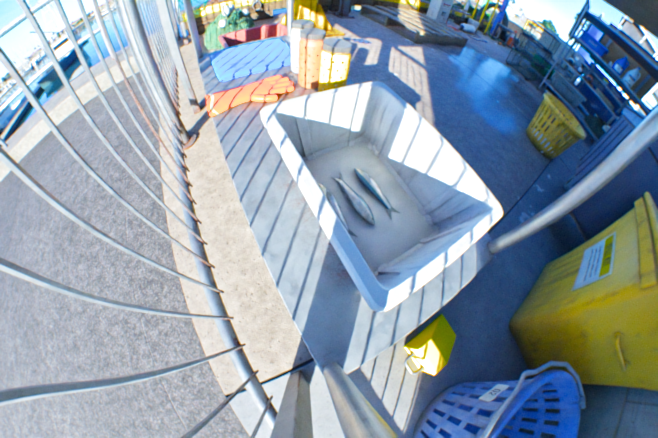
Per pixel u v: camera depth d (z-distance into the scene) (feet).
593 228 1.786
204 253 1.786
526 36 5.557
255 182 1.785
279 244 1.551
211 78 2.560
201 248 1.792
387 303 0.887
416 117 1.523
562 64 5.601
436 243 1.315
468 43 7.318
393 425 1.473
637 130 0.307
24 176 0.203
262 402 1.233
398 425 1.471
